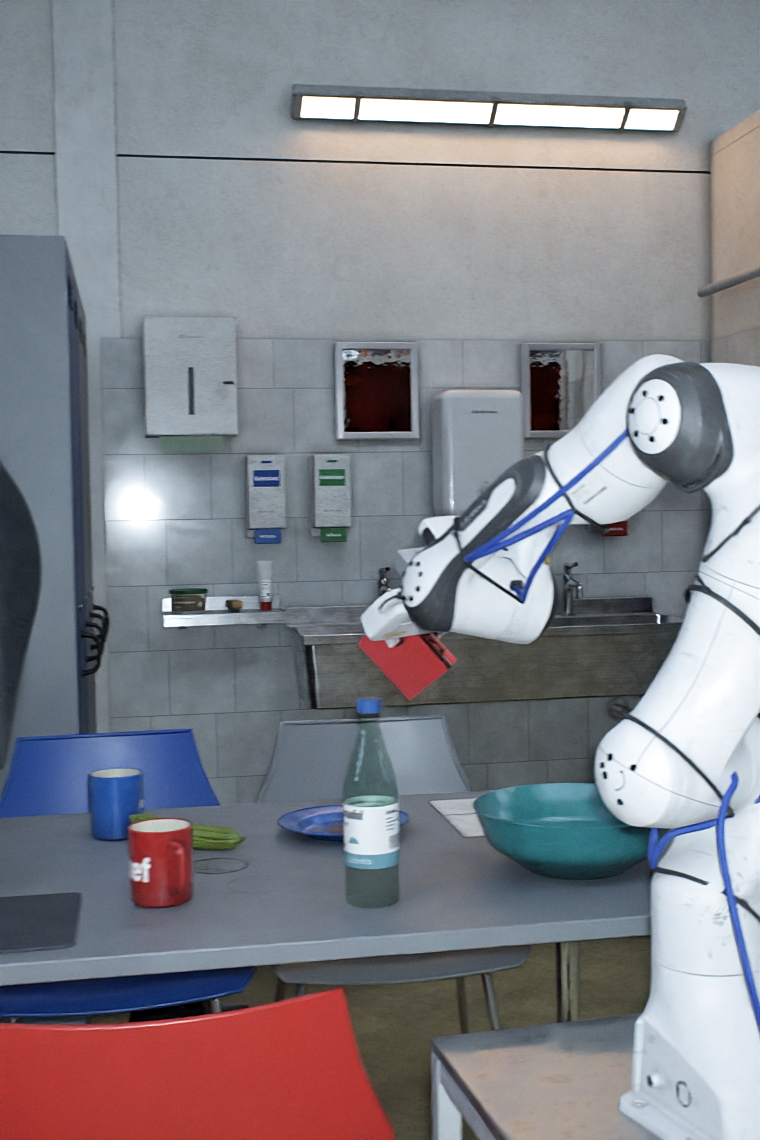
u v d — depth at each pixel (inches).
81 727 118.13
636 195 172.63
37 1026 44.19
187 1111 45.35
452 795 91.55
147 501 162.52
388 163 167.20
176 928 63.41
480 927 62.76
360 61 165.66
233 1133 45.97
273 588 165.63
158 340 156.93
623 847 68.33
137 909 66.56
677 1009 50.30
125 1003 85.49
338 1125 47.33
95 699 157.32
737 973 49.96
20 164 158.85
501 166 169.79
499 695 154.03
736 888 49.94
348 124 165.66
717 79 174.05
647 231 173.06
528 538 61.17
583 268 171.70
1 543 109.89
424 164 168.02
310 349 165.43
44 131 159.21
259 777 166.13
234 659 165.07
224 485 164.11
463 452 161.80
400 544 168.30
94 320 160.85
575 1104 51.96
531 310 170.66
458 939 62.48
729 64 174.28
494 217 169.38
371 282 166.86
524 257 170.26
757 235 161.50
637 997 132.47
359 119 165.13
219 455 163.88
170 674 163.73
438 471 164.41
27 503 110.81
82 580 128.22
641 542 174.01
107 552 161.88
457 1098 55.29
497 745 171.48
